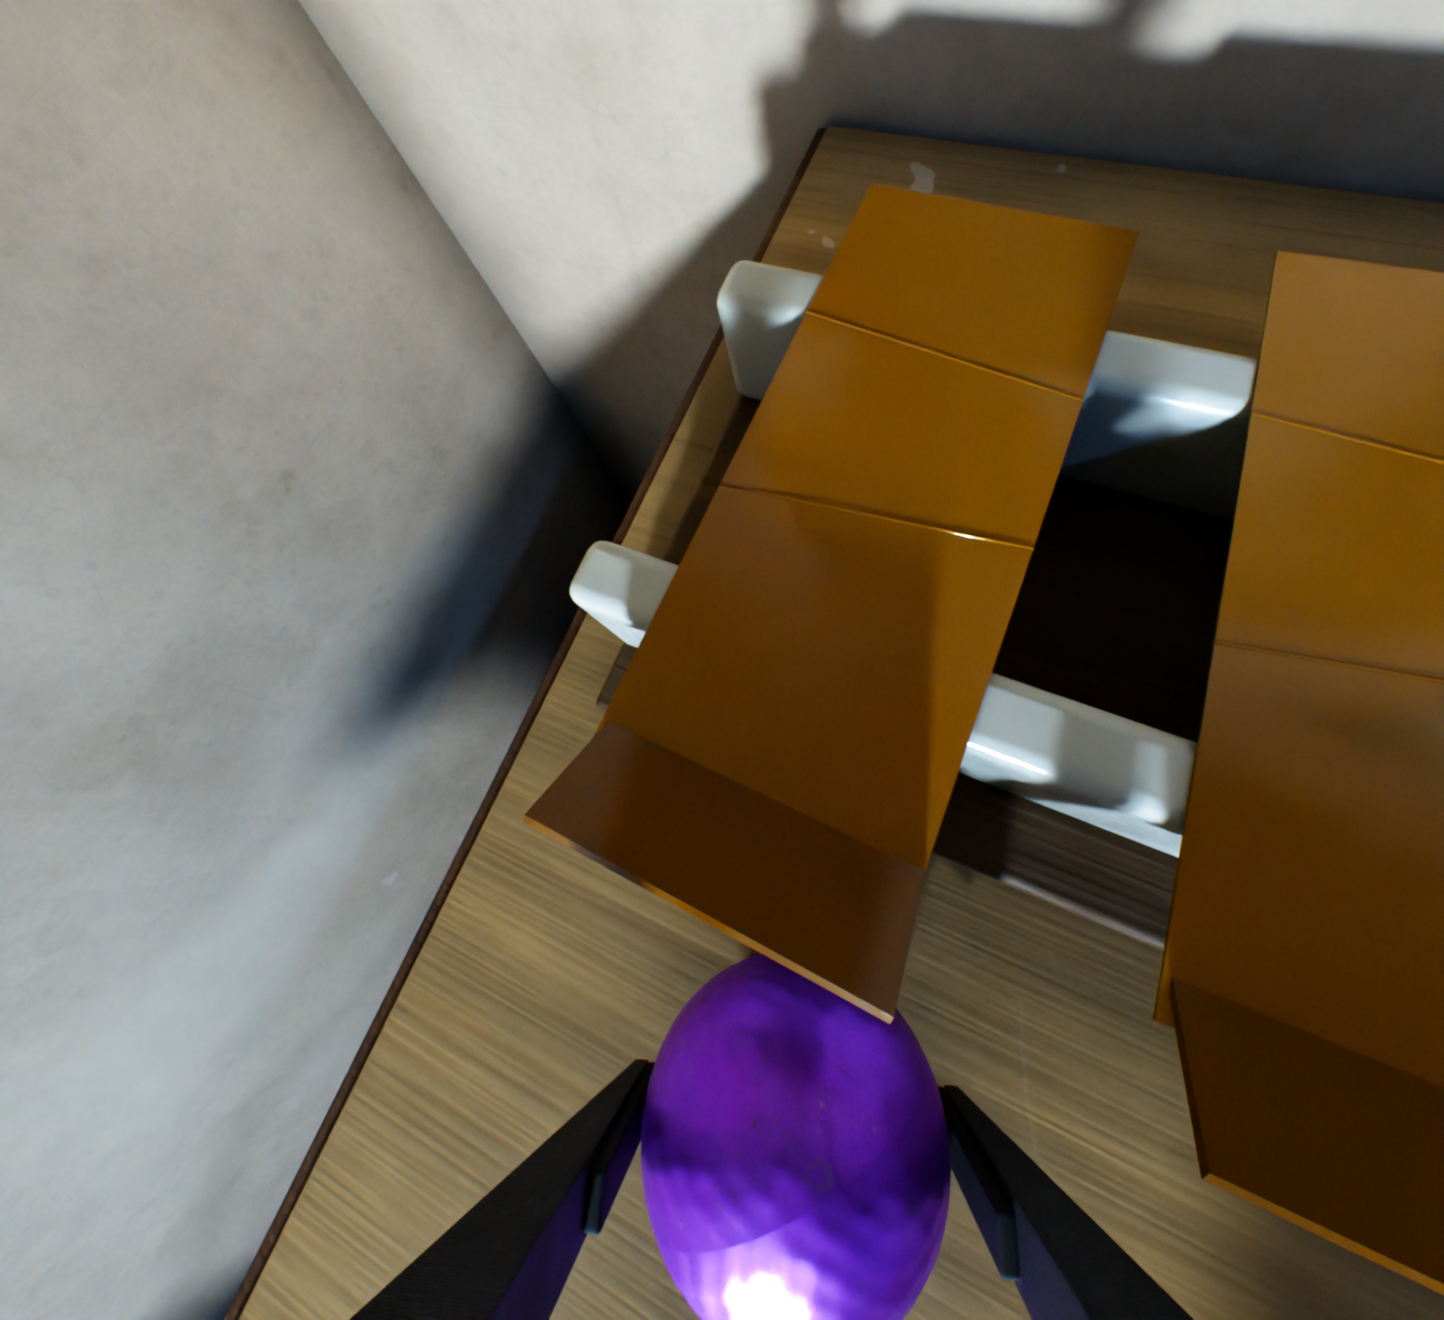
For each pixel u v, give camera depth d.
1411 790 0.072
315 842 0.355
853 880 0.074
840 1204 0.067
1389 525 0.082
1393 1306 0.087
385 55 0.229
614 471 0.528
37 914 0.237
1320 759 0.074
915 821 0.078
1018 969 0.107
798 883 0.073
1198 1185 0.094
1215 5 0.133
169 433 0.227
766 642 0.089
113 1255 0.317
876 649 0.086
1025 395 0.096
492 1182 0.107
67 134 0.181
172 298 0.215
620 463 0.506
